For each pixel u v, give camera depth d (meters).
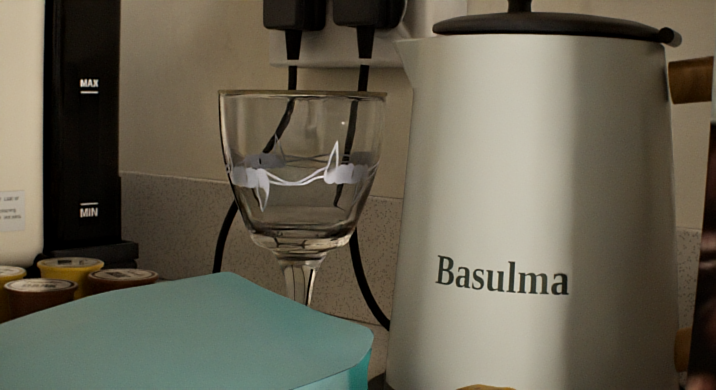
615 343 0.416
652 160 0.427
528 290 0.414
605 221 0.414
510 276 0.416
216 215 0.850
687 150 0.584
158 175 0.901
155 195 0.905
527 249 0.414
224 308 0.454
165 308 0.451
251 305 0.458
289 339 0.421
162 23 0.906
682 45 0.582
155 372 0.391
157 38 0.912
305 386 0.395
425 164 0.447
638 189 0.421
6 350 0.419
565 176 0.412
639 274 0.422
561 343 0.413
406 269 0.457
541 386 0.413
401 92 0.727
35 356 0.410
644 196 0.423
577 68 0.413
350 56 0.699
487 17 0.428
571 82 0.412
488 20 0.424
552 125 0.413
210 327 0.431
